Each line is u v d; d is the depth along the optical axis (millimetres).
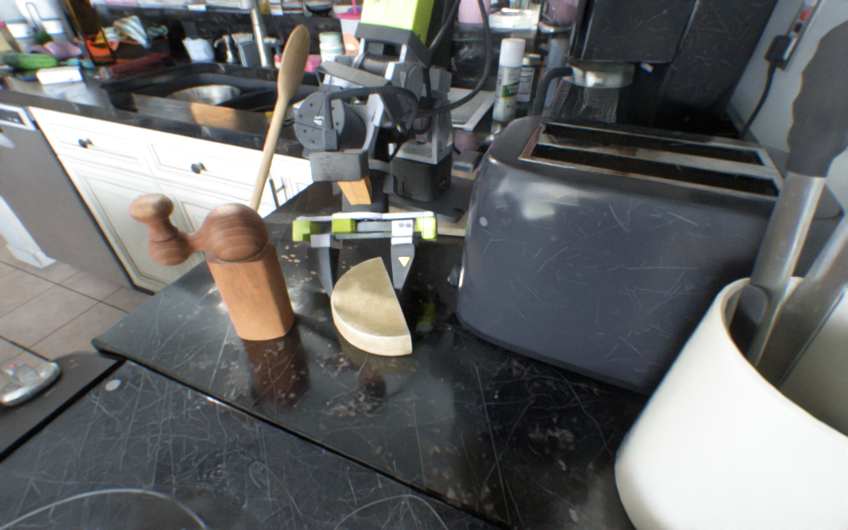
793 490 175
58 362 411
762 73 643
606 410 348
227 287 364
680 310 292
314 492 288
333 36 1250
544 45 1101
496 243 331
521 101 1011
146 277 1598
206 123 939
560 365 374
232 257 341
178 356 393
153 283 1592
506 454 317
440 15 474
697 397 210
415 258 448
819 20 510
